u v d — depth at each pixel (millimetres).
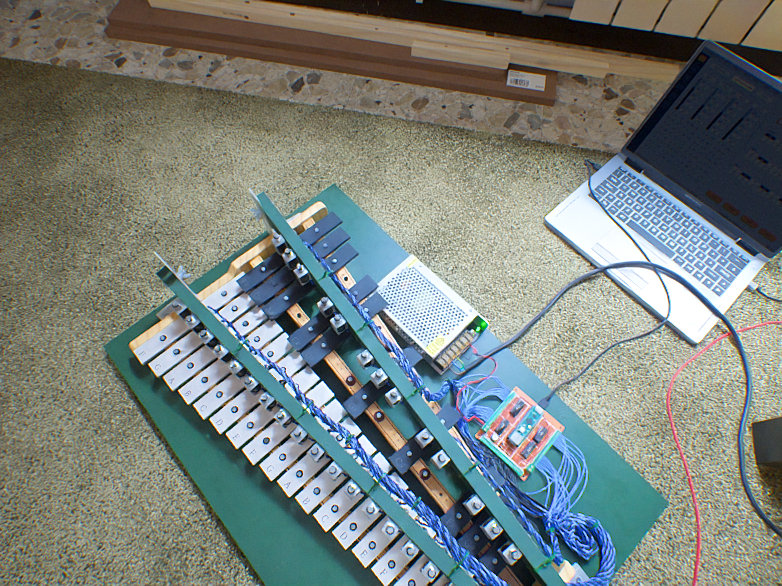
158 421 640
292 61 967
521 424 626
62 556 586
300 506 597
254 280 677
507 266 764
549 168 850
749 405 666
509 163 854
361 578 564
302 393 576
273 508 595
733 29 806
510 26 1003
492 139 879
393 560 541
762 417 664
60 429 652
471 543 536
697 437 650
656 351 706
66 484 620
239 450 625
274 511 594
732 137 717
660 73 948
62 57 985
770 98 667
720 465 637
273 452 600
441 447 542
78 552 588
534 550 493
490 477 523
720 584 577
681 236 776
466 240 786
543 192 829
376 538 552
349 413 647
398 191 826
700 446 648
